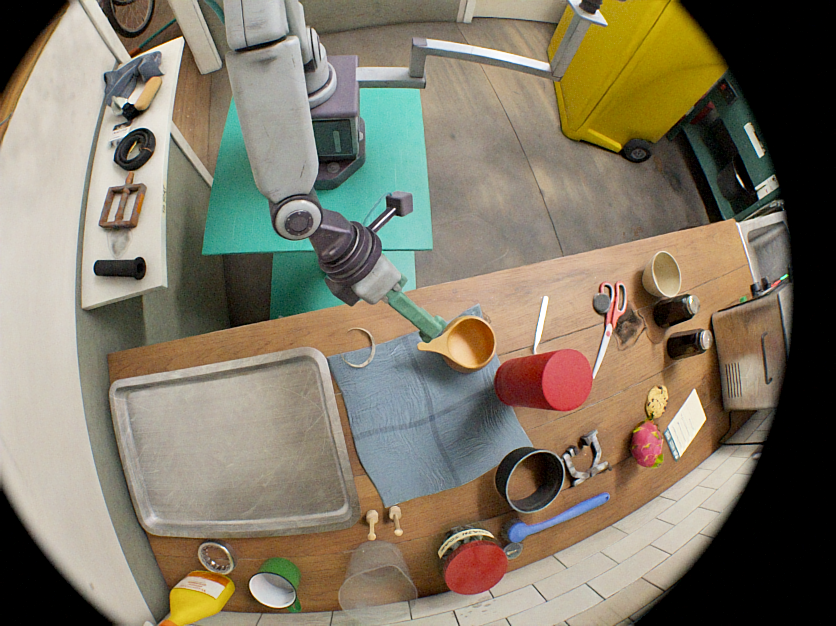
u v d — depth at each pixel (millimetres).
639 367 651
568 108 1710
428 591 555
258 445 620
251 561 567
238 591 547
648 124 1479
